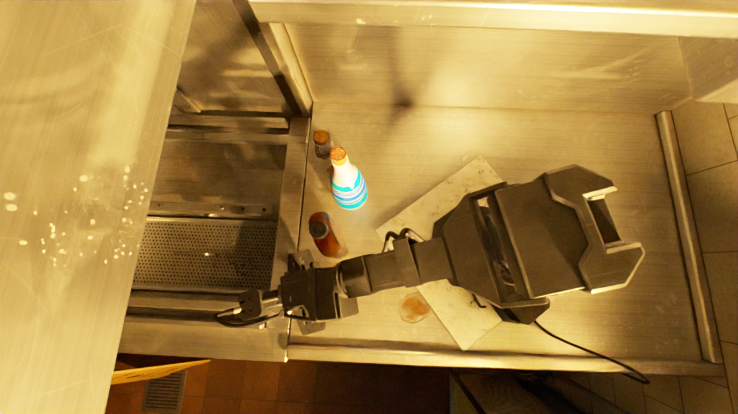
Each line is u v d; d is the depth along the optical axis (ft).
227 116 2.242
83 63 0.558
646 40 1.596
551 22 0.614
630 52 1.689
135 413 4.419
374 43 1.716
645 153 2.244
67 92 0.532
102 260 0.616
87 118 0.571
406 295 2.019
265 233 2.529
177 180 2.624
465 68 1.896
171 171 2.644
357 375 4.517
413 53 1.783
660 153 2.243
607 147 2.258
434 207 2.102
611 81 1.952
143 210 0.721
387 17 0.621
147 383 4.510
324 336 1.963
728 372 1.812
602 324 1.963
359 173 1.757
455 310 1.939
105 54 0.602
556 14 0.594
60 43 0.515
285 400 4.445
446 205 2.104
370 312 1.996
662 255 2.064
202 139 2.311
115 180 0.639
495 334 1.956
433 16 0.613
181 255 2.490
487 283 0.705
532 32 1.584
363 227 2.131
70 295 0.552
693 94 1.179
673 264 2.049
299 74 1.989
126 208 0.671
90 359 0.596
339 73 2.001
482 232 0.723
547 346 1.935
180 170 2.646
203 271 2.459
